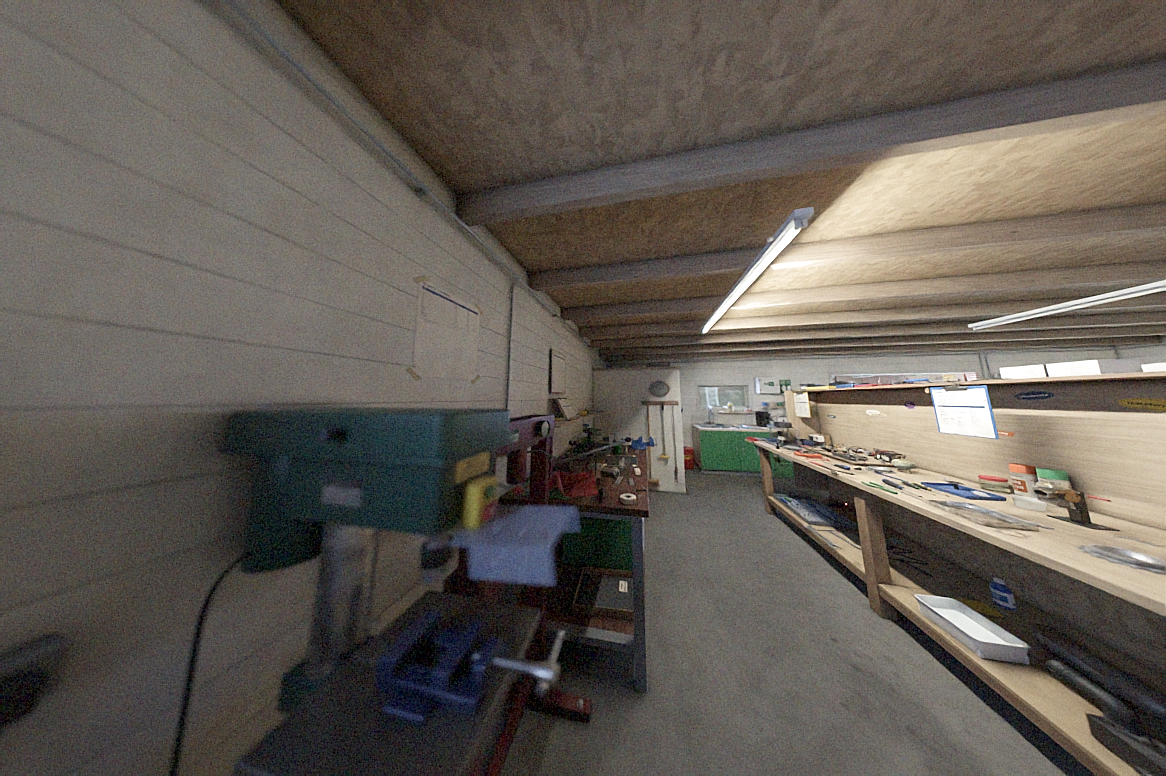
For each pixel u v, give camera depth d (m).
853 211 1.043
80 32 0.314
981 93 0.639
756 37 0.539
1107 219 1.025
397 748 0.278
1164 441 0.853
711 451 3.707
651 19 0.513
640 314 2.008
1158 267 1.418
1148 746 0.646
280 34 0.493
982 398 1.141
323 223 0.550
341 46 0.552
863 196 0.966
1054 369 1.133
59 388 0.296
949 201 0.991
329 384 0.551
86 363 0.311
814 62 0.580
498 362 1.198
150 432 0.350
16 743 0.271
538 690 0.309
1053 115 0.605
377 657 0.376
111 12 0.333
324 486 0.366
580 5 0.495
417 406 0.763
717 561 1.724
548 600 1.210
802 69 0.592
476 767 0.573
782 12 0.504
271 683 0.453
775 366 4.219
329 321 0.555
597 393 3.357
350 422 0.349
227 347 0.417
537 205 0.875
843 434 2.235
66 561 0.297
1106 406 0.958
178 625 0.366
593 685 0.981
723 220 1.094
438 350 0.847
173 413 0.368
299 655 0.490
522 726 0.859
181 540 0.371
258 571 0.378
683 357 4.236
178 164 0.378
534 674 0.328
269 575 0.455
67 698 0.295
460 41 0.544
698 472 3.791
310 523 0.412
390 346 0.687
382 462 0.329
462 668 0.342
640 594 1.009
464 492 0.365
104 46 0.328
